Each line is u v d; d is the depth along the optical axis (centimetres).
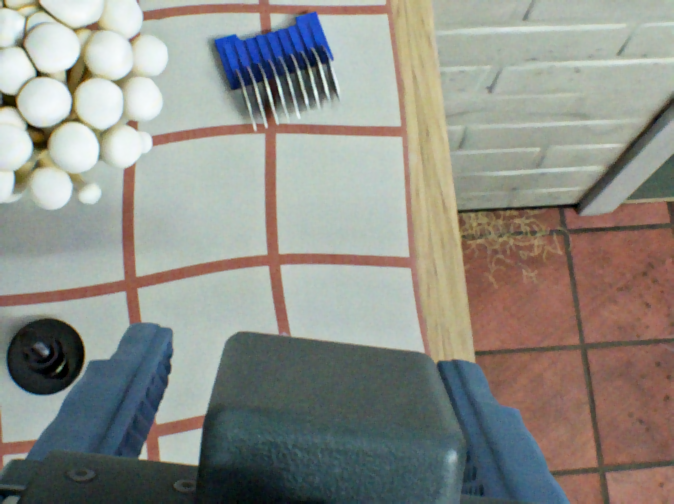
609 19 94.5
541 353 138.5
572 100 111.0
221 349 43.4
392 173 46.5
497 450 20.9
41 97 37.5
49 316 43.2
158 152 45.9
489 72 102.9
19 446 41.4
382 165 46.6
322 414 12.6
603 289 142.2
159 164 45.7
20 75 38.0
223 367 14.0
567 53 99.9
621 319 141.0
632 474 134.5
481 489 19.9
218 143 46.3
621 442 135.7
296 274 44.7
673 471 135.1
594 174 133.5
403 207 46.1
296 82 47.2
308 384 13.6
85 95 38.6
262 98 47.2
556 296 141.2
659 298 142.5
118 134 40.0
